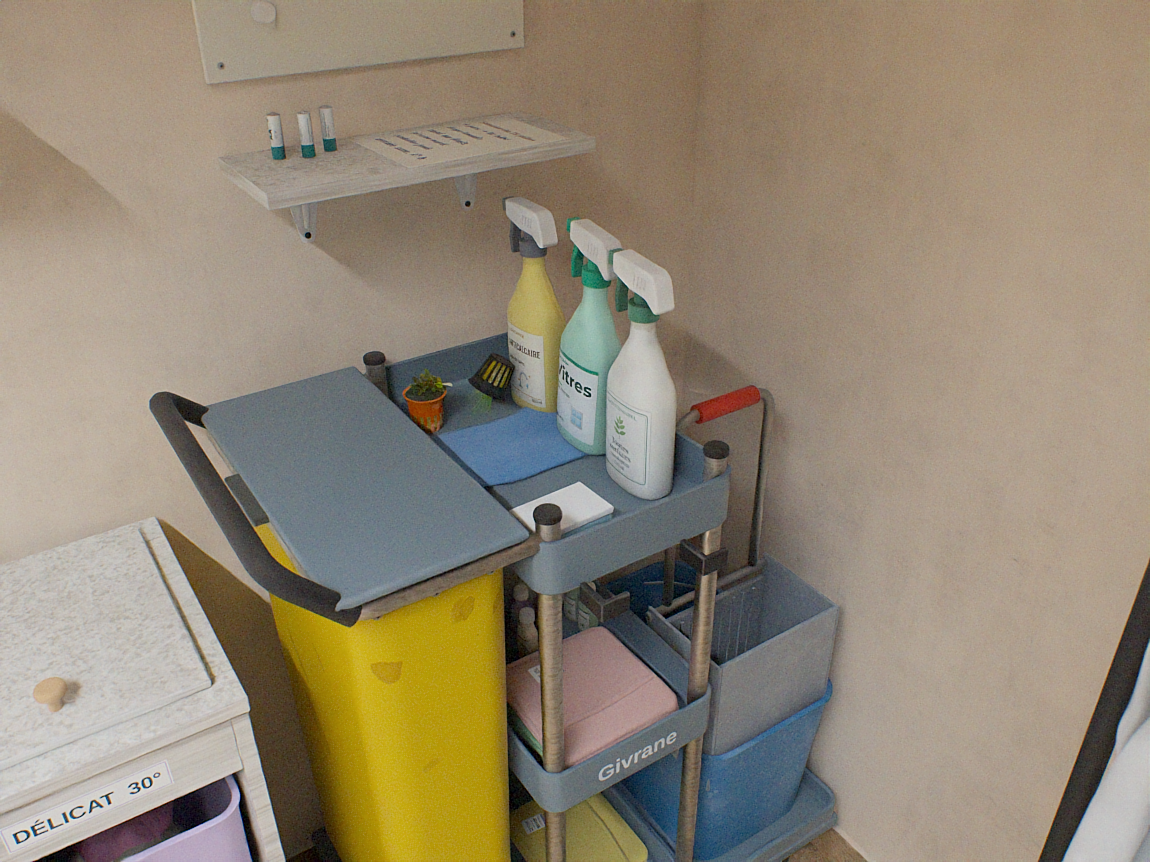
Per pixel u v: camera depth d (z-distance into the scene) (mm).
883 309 1269
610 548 1006
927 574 1336
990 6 1027
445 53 1190
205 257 1144
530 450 1203
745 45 1339
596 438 1181
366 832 1181
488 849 1173
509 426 1252
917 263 1203
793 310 1409
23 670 974
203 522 1286
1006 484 1185
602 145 1390
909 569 1362
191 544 1290
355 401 1172
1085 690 1172
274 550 1122
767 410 1358
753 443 1573
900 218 1205
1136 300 987
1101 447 1066
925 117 1134
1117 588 1098
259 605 1391
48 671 973
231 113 1092
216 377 1213
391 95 1187
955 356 1195
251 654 1419
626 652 1317
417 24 1156
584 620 1396
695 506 1055
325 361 1288
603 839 1533
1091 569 1119
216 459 1259
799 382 1442
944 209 1148
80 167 1029
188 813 1422
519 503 1117
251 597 1378
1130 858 579
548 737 1103
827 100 1247
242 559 845
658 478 1103
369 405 1163
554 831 1183
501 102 1273
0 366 1067
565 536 1029
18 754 883
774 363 1476
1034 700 1242
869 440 1357
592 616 1391
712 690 1323
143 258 1105
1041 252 1060
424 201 1271
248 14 1048
